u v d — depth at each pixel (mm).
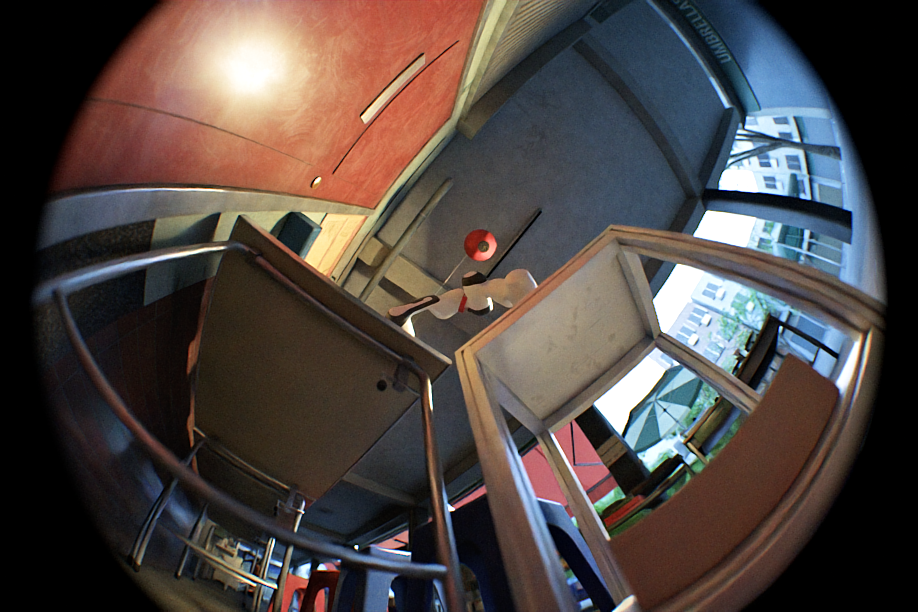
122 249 141
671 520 123
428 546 366
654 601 62
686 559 78
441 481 274
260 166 370
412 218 2911
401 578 521
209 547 1037
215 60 104
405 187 2435
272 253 434
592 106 2590
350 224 1512
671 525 119
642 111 2485
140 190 119
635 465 2008
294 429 592
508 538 175
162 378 348
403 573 134
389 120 766
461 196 2892
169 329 343
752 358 978
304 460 642
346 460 653
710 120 2645
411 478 4553
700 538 85
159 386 337
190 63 74
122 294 166
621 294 544
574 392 629
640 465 1980
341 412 585
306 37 196
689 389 3204
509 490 222
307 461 644
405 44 416
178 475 75
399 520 4737
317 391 556
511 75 1825
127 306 185
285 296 468
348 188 956
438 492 254
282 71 223
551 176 2916
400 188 2232
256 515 103
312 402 565
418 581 294
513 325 488
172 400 414
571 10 1019
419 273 2879
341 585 398
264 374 522
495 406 376
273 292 461
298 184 569
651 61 2232
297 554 6772
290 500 607
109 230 101
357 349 530
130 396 212
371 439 628
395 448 4161
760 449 94
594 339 577
